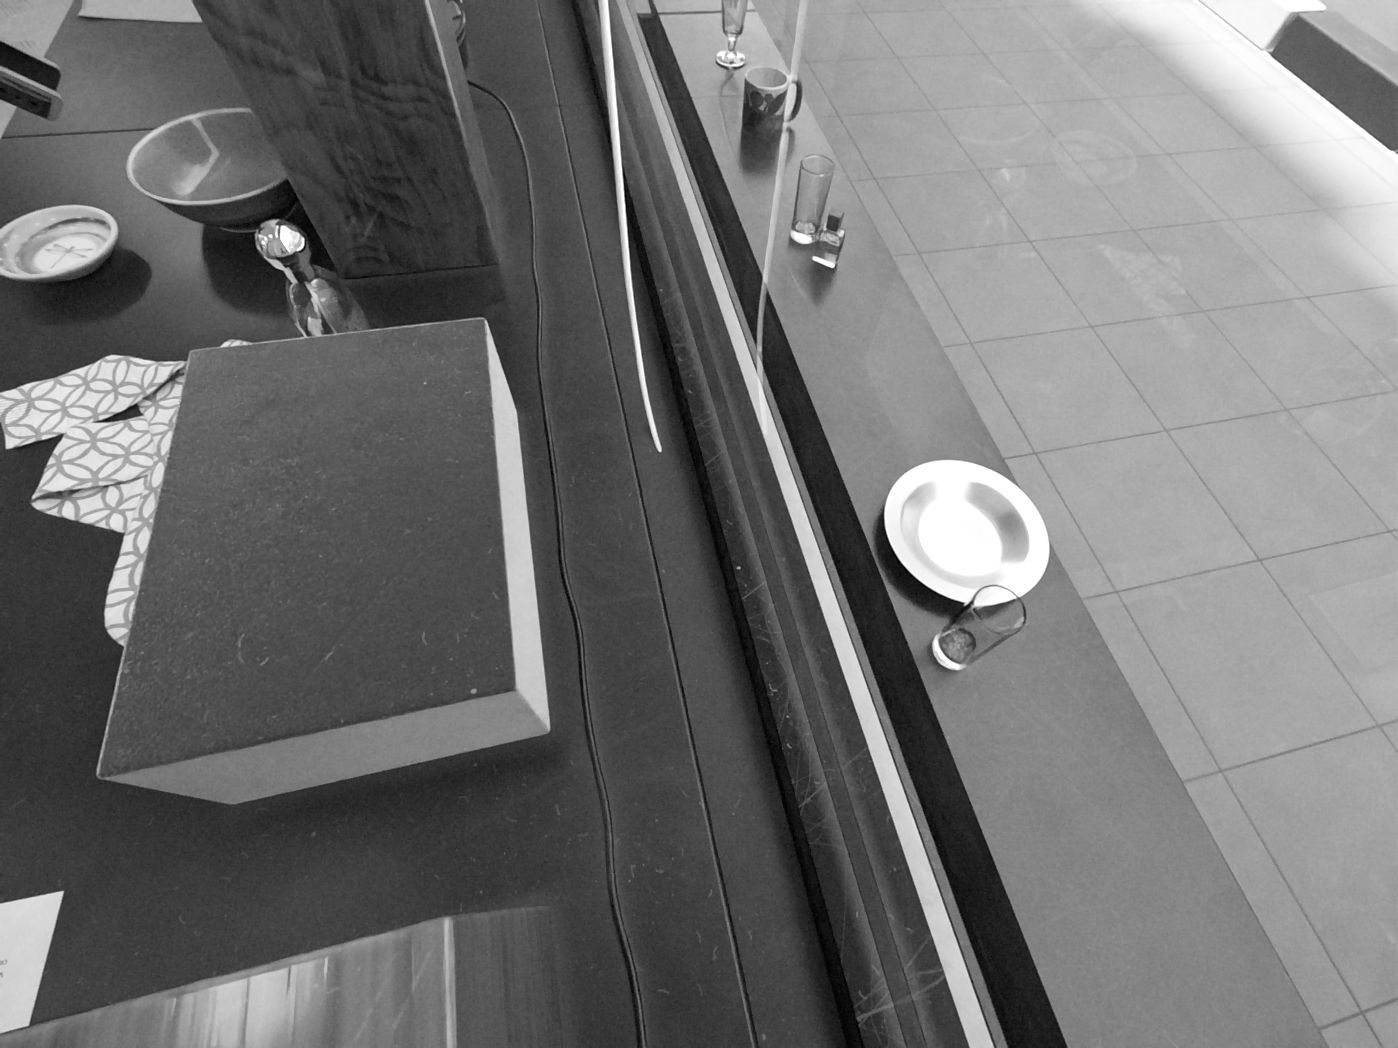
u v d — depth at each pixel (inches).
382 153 19.52
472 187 21.03
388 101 18.39
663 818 14.75
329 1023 7.07
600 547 18.14
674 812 14.83
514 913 10.61
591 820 14.63
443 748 14.36
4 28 69.02
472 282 23.15
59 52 28.78
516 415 20.00
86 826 13.92
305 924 13.30
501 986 9.14
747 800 15.06
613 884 13.89
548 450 19.55
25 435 18.60
